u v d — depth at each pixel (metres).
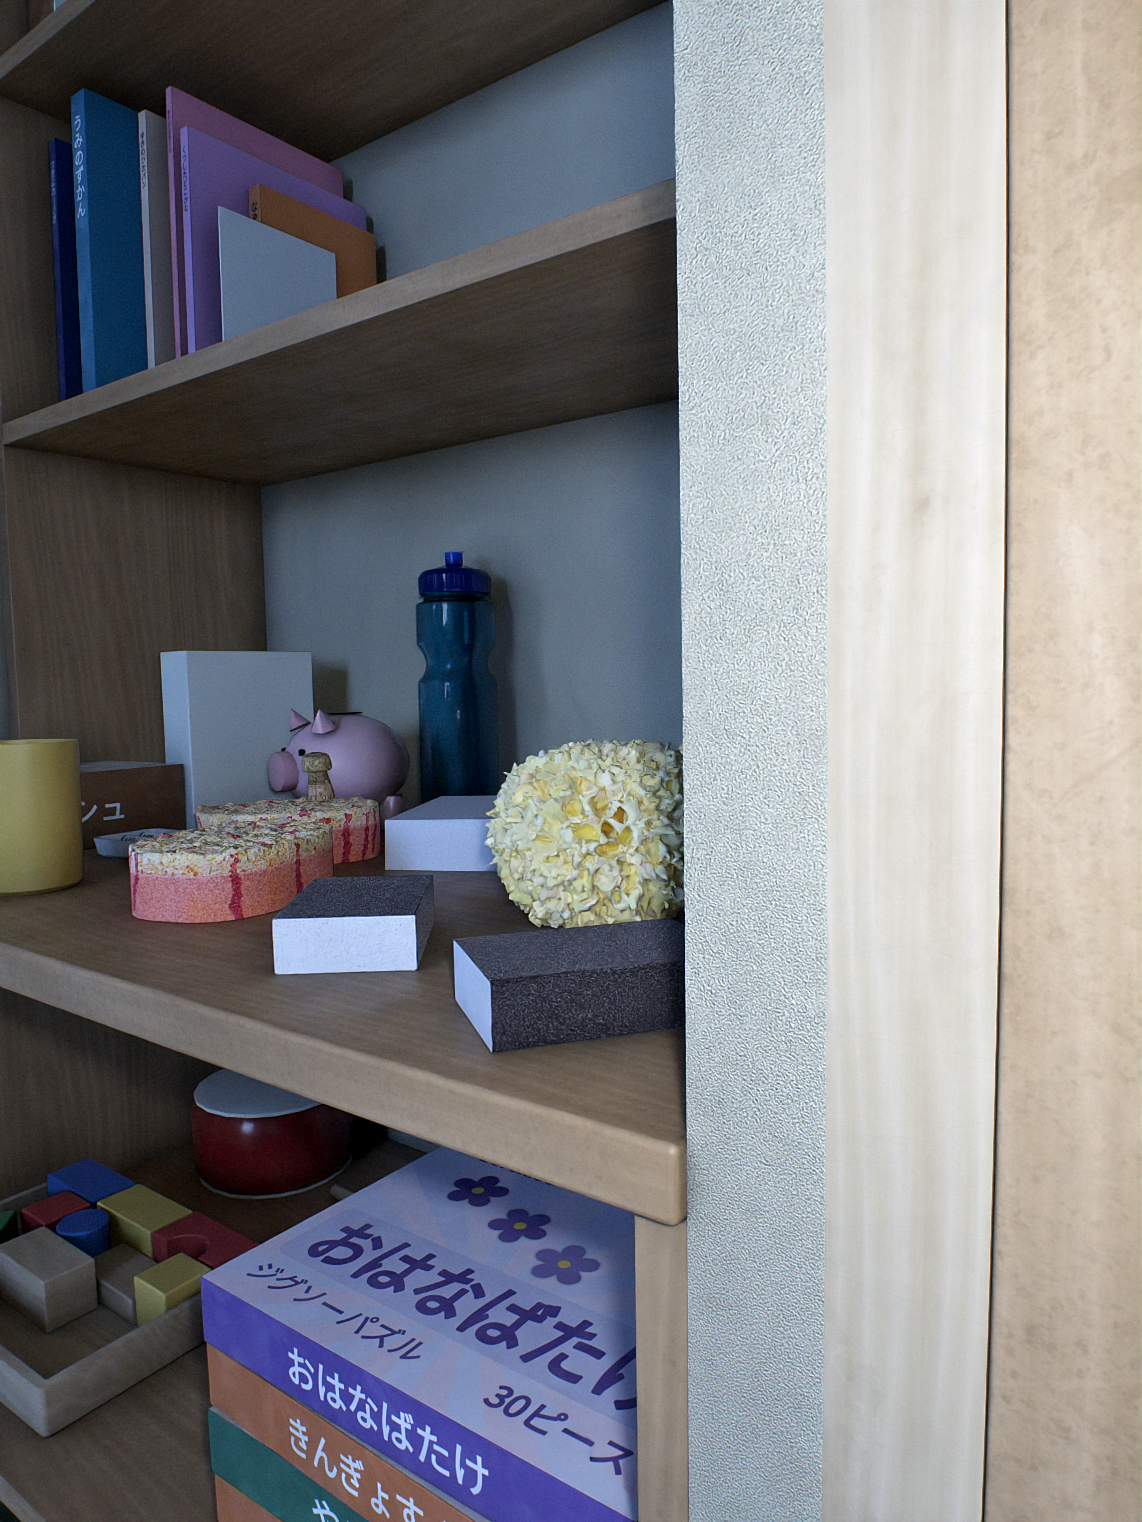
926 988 0.249
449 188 0.955
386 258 1.011
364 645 1.073
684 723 0.285
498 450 0.944
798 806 0.266
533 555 0.930
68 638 0.981
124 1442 0.661
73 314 0.943
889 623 0.248
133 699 1.039
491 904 0.617
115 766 0.919
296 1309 0.505
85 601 0.994
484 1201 0.609
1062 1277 0.235
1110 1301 0.229
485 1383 0.448
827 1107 0.268
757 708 0.271
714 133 0.265
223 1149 0.978
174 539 1.070
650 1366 0.309
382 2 0.799
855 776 0.256
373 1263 0.545
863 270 0.245
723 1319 0.292
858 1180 0.264
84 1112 1.009
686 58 0.268
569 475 0.899
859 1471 0.270
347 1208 0.603
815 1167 0.271
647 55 0.819
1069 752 0.226
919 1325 0.257
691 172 0.270
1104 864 0.223
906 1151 0.256
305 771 0.806
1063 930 0.230
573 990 0.375
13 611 0.938
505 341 0.679
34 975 0.518
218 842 0.624
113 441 0.924
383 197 1.007
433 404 0.829
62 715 0.979
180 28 0.823
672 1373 0.305
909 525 0.243
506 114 0.909
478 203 0.936
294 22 0.820
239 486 1.133
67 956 0.512
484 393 0.800
